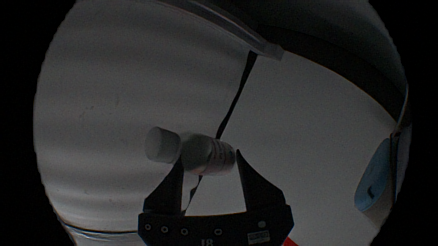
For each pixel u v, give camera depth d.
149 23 0.235
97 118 0.256
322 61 1.021
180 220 0.096
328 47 0.957
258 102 0.415
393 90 0.453
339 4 0.378
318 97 0.295
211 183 0.532
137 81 0.280
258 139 0.409
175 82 0.338
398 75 0.276
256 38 0.334
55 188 0.161
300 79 0.328
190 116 0.421
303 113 0.323
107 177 0.339
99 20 0.152
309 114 0.311
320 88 0.291
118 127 0.305
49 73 0.095
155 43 0.266
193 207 0.609
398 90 0.383
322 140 0.285
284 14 0.969
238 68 0.438
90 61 0.183
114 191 0.356
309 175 0.298
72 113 0.199
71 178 0.234
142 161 0.393
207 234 0.087
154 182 0.458
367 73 0.691
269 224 0.090
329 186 0.256
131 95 0.287
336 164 0.252
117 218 0.412
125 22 0.198
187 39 0.307
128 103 0.291
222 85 0.424
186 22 0.287
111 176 0.349
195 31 0.312
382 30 0.174
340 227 0.199
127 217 0.444
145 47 0.257
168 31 0.270
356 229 0.155
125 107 0.291
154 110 0.343
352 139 0.229
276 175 0.361
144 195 0.459
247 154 0.431
